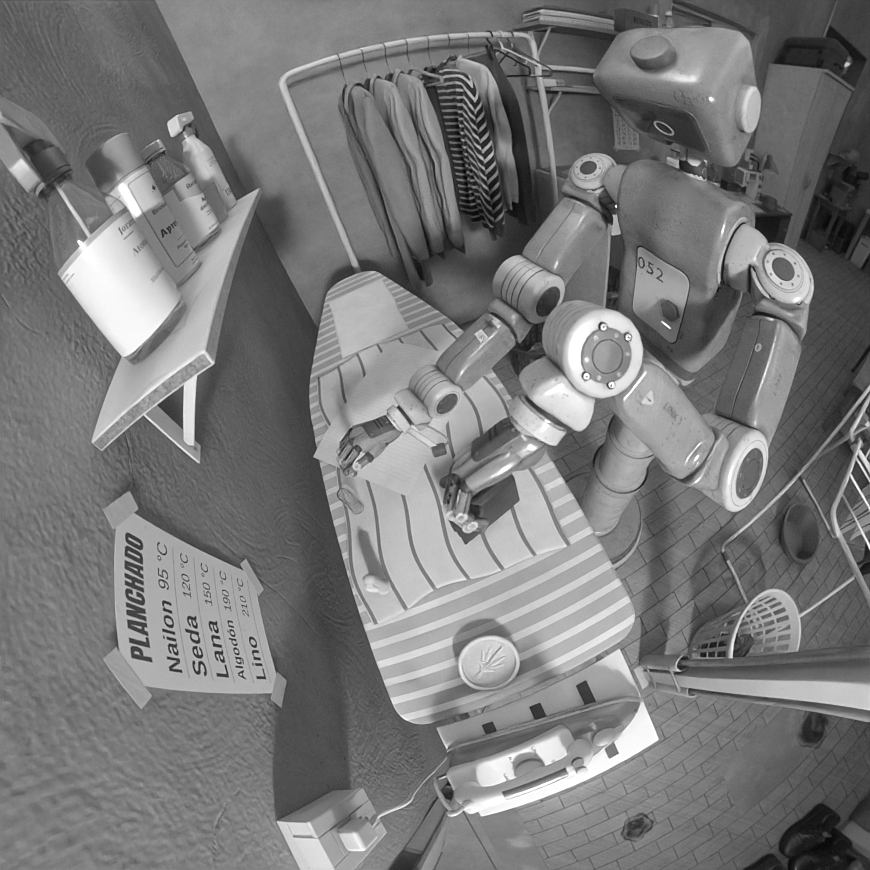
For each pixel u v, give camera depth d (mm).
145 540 225
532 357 1528
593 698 363
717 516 1155
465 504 258
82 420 186
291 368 952
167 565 241
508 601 454
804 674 210
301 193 1118
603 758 302
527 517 511
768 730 545
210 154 388
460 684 403
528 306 450
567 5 531
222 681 224
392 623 468
